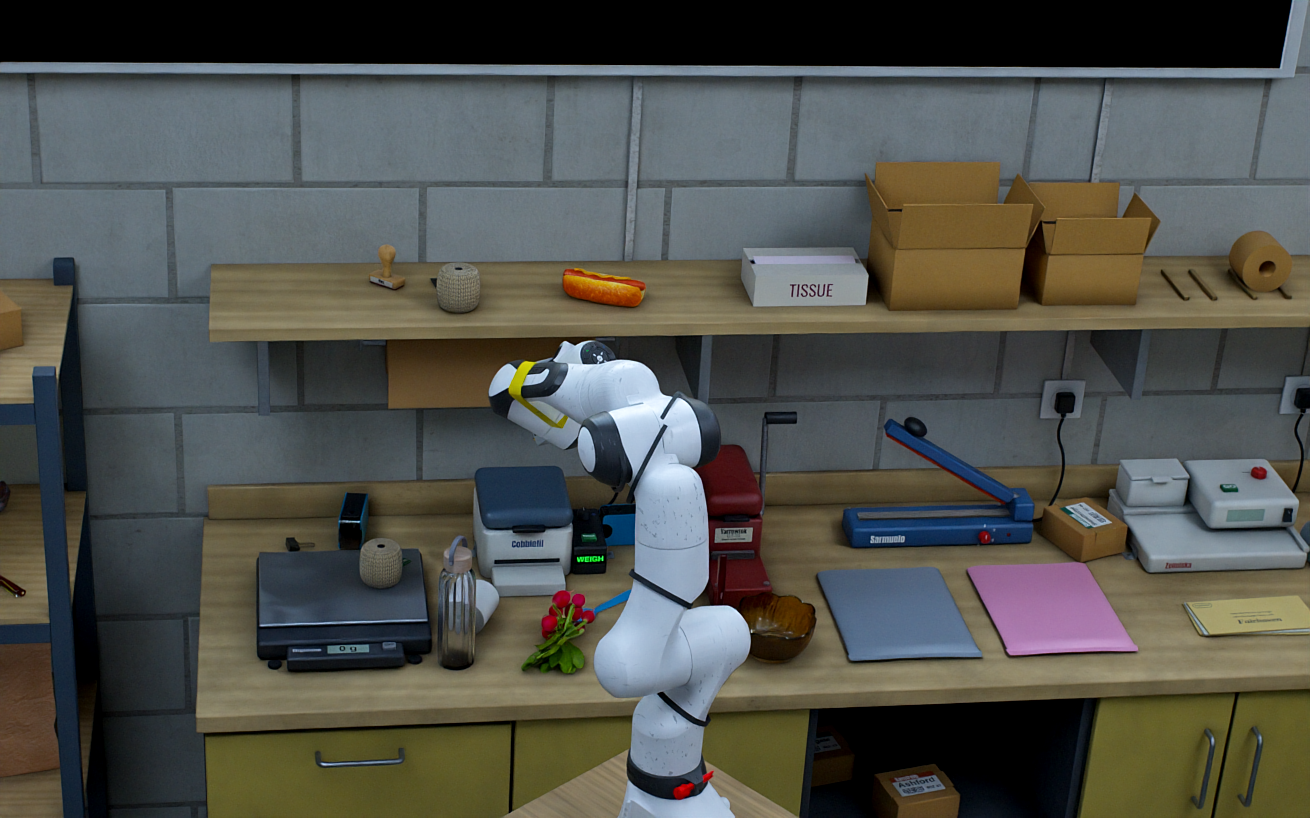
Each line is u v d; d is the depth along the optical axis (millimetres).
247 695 3991
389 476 4545
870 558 4519
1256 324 4351
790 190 4397
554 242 4373
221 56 4059
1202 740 4293
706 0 4145
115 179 4189
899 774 4466
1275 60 4363
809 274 4245
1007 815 4504
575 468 4599
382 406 4475
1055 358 4647
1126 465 4666
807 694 4095
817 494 4684
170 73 4067
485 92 4220
